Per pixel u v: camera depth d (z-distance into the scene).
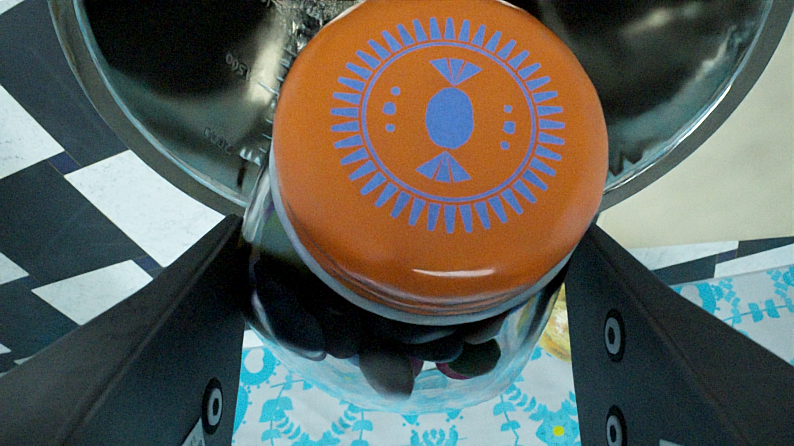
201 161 0.174
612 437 0.081
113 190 0.446
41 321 0.593
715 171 0.463
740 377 0.060
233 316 0.099
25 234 0.480
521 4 0.226
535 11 0.221
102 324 0.071
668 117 0.172
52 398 0.057
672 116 0.171
